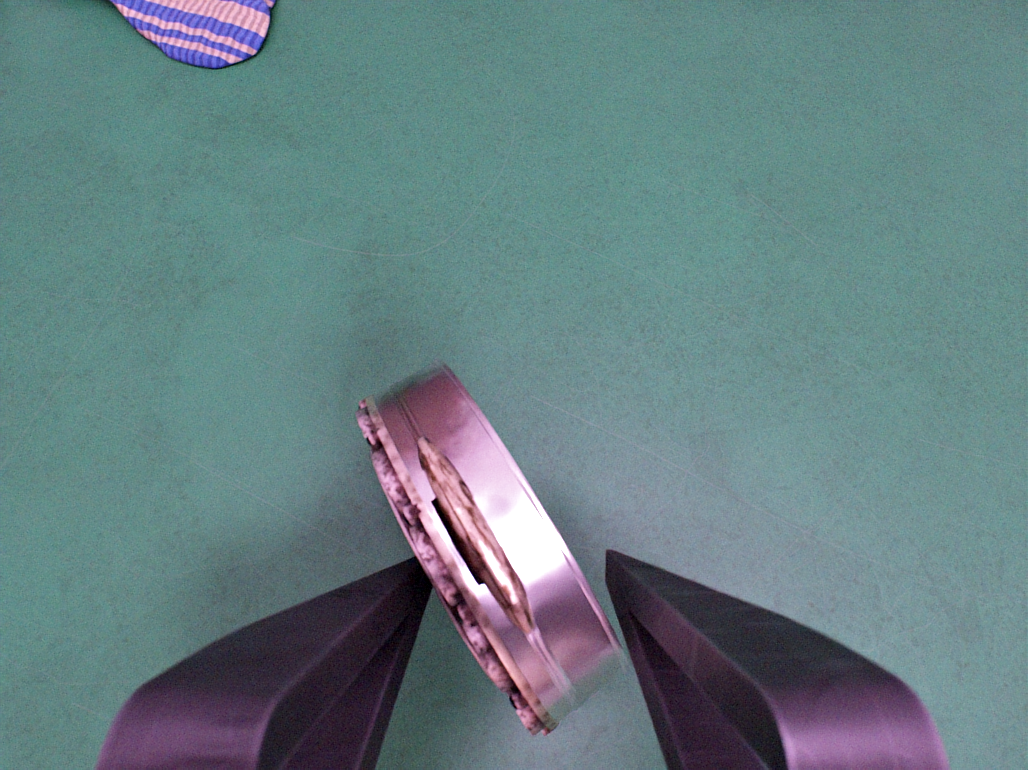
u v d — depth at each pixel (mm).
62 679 173
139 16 258
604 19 285
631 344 222
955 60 287
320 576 187
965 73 284
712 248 240
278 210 236
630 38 281
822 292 235
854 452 211
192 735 60
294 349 215
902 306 234
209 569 186
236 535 190
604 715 177
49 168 238
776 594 192
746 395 217
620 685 180
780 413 215
